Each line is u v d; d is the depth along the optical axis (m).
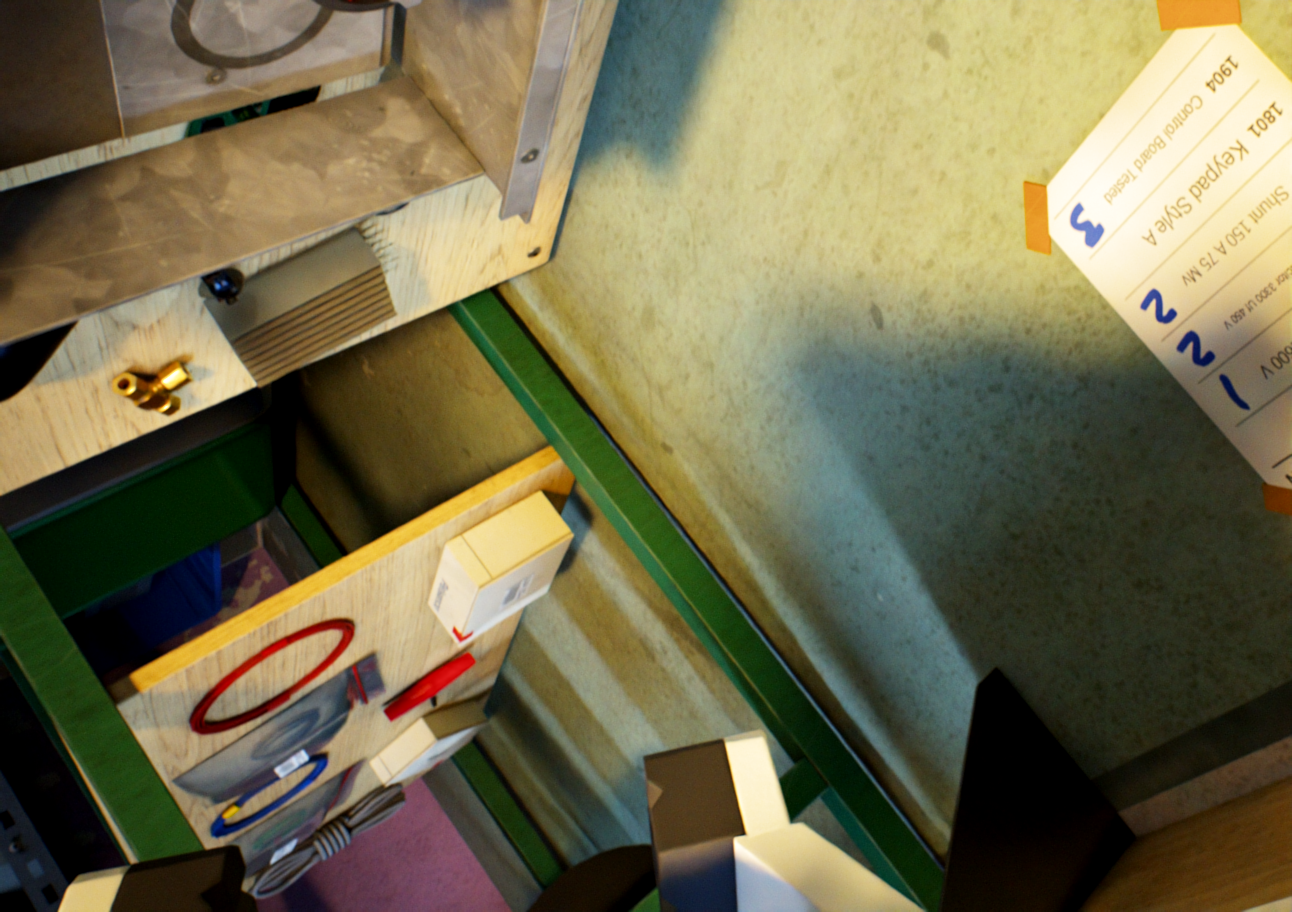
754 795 0.133
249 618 0.824
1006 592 0.718
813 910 0.120
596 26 0.717
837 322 0.721
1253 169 0.483
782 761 1.038
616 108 0.790
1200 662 0.628
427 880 2.025
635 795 1.347
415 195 0.484
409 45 0.505
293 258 0.691
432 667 1.226
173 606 2.031
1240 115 0.477
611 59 0.770
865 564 0.813
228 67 0.441
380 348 1.310
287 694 0.964
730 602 0.940
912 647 0.816
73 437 0.683
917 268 0.652
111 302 0.411
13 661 1.528
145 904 0.118
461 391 1.197
